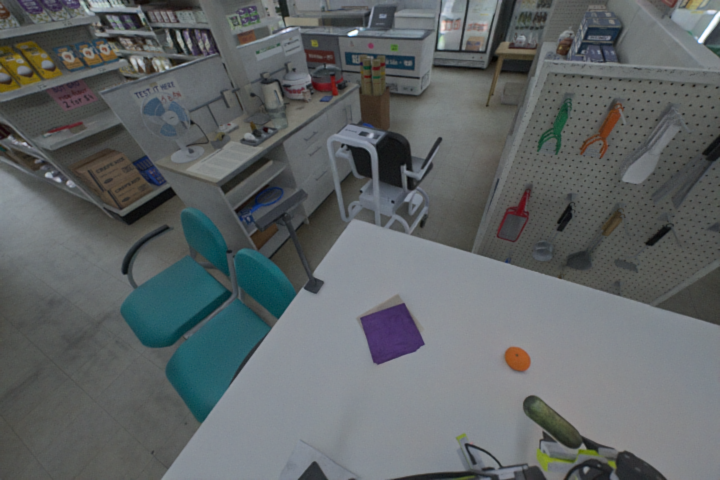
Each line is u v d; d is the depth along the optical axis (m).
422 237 2.373
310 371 0.814
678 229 1.018
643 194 0.989
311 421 0.726
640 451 0.648
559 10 2.361
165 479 0.659
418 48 4.076
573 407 0.716
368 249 1.137
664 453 0.643
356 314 0.935
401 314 0.913
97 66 2.175
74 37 2.189
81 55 2.081
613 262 1.234
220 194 1.621
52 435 1.494
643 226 1.067
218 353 1.264
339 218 2.603
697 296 1.855
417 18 5.335
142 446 1.438
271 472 0.658
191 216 1.455
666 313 0.878
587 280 1.369
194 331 1.428
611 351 0.807
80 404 1.595
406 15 5.379
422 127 3.840
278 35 2.288
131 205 2.630
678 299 1.847
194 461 0.680
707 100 0.757
